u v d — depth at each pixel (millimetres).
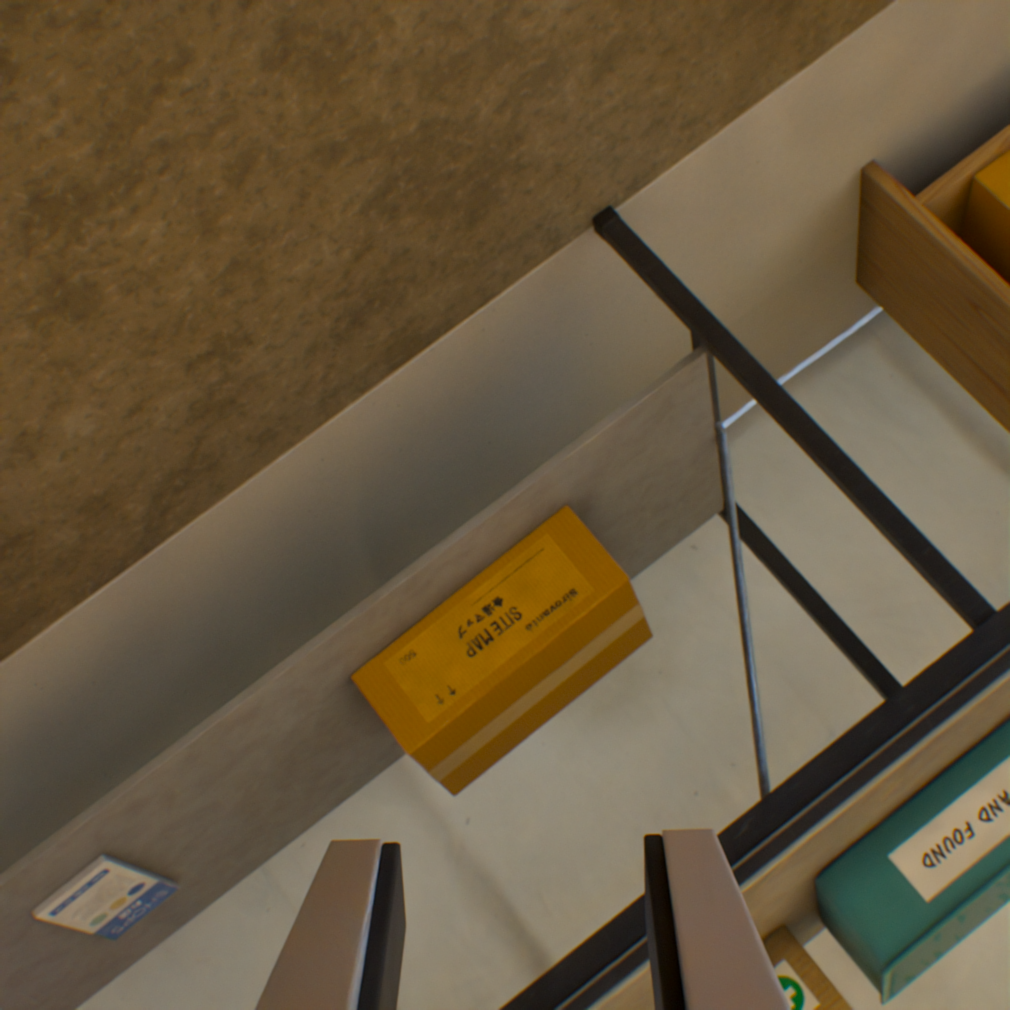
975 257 2224
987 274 2212
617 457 1990
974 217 2353
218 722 1854
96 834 1872
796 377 2678
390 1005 168
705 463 2172
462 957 2426
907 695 1675
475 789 2516
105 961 2157
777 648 2525
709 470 2198
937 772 1810
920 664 2472
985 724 1773
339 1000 154
